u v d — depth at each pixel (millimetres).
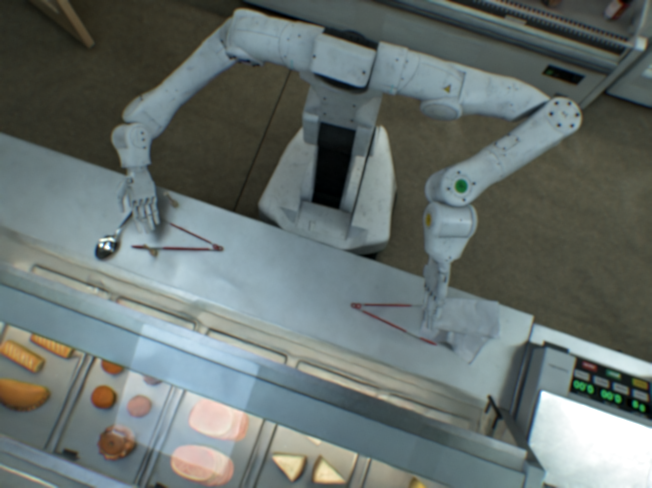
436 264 1218
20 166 1691
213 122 2711
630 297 2545
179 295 1602
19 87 2735
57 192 1674
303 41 1171
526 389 1527
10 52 2781
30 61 2771
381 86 1196
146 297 1704
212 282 1618
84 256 1624
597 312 2526
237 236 1652
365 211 2223
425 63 1166
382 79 1180
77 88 2740
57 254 1624
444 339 1565
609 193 2664
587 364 1527
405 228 2602
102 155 2659
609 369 1532
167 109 1522
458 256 1203
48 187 1677
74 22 2582
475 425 1633
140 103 1499
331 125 1592
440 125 2731
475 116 2746
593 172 2689
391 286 1626
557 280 2558
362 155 1644
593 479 1392
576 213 2637
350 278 1629
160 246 1641
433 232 1167
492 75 1223
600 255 2590
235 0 2876
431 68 1165
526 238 2603
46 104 2716
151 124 1533
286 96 2751
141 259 1630
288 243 1650
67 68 2765
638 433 1421
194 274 1623
